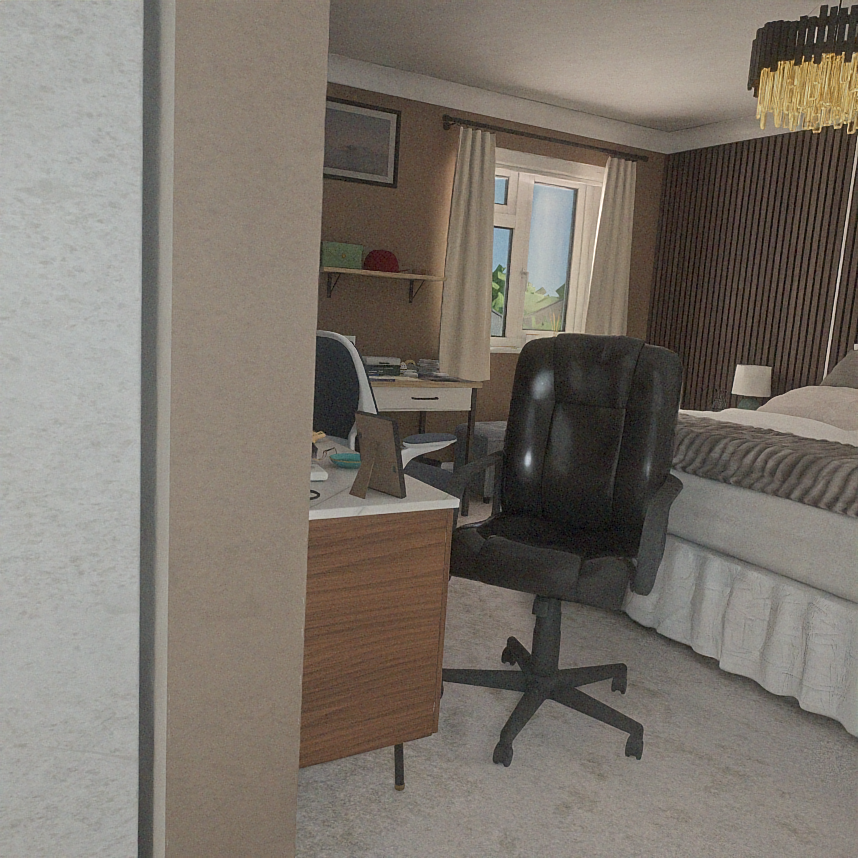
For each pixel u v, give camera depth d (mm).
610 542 2186
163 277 1157
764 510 2487
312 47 1152
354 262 4312
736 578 2520
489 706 2291
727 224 5025
